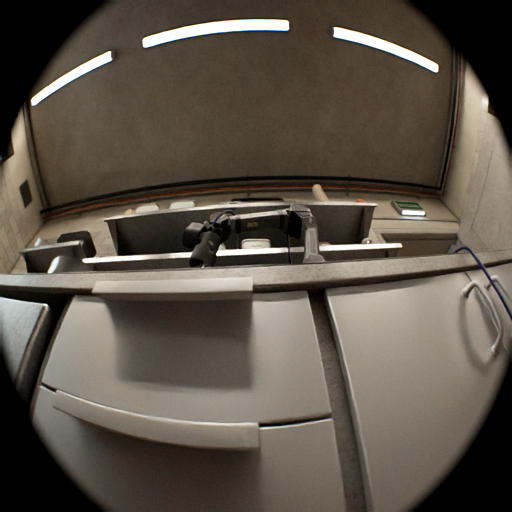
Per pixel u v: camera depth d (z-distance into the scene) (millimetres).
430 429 190
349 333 307
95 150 1880
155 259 1078
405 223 1820
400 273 371
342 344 296
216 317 333
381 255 1168
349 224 1465
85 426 198
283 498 167
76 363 260
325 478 179
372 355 279
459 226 1689
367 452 192
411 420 206
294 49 1567
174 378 265
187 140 1961
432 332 289
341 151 2071
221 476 185
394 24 1320
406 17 1242
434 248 1960
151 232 1427
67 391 225
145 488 163
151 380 260
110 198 2180
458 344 264
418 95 1697
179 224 1411
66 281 366
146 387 253
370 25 1375
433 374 242
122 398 237
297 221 843
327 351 315
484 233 1344
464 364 238
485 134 1142
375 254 1162
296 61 1627
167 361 281
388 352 279
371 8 1268
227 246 1514
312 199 2067
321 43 1527
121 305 344
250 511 158
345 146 2044
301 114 1887
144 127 1846
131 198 2015
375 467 177
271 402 247
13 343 244
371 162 2124
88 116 1678
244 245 1202
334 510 151
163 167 2075
